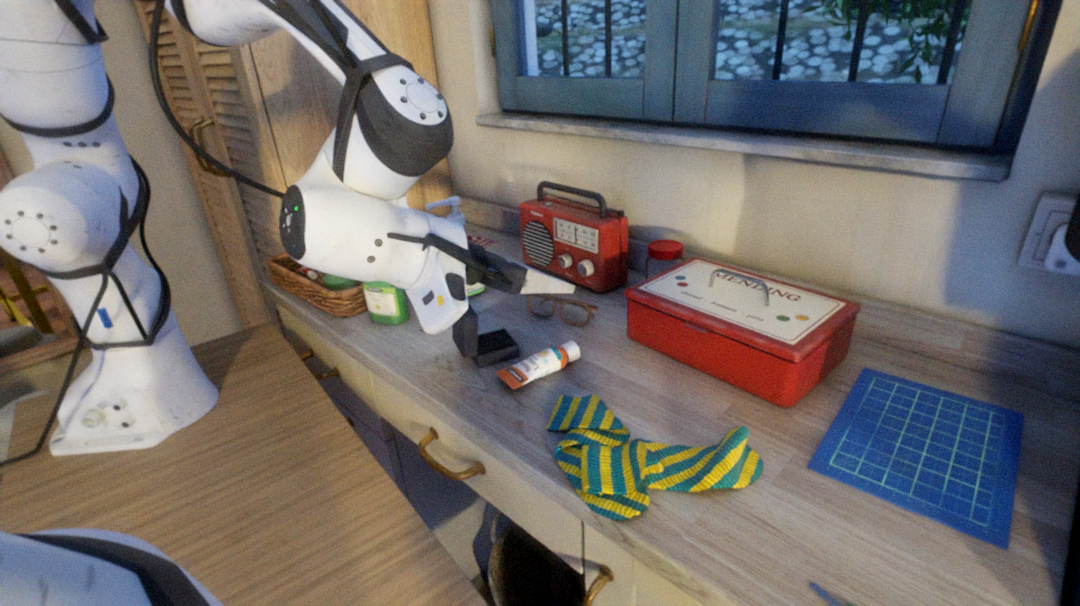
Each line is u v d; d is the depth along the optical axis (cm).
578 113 112.2
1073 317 64.6
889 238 76.0
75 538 12.8
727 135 88.8
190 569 58.2
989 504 52.4
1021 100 66.1
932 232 72.0
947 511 52.0
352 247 51.9
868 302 79.0
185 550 60.5
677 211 99.2
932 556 48.1
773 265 89.8
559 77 112.5
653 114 99.9
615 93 104.1
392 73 50.5
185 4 51.9
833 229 81.0
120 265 69.5
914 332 76.0
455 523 120.4
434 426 81.4
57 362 153.8
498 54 122.1
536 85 117.5
